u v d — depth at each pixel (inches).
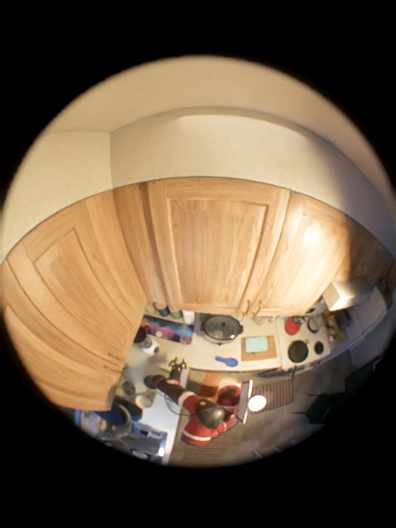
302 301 25.17
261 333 42.85
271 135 8.20
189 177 14.10
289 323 40.93
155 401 21.70
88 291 13.25
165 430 12.05
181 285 26.79
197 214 17.14
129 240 22.34
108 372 13.29
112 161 11.82
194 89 3.56
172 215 17.91
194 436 4.48
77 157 6.09
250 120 7.51
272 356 33.57
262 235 17.49
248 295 25.59
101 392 9.01
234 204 15.75
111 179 13.58
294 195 12.86
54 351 4.78
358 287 16.15
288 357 32.06
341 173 7.08
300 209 13.75
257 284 23.37
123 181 13.94
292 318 42.04
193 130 9.46
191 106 6.96
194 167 12.52
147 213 18.67
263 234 17.33
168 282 26.44
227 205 15.95
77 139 4.30
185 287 26.72
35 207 3.32
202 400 10.53
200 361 35.49
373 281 15.60
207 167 12.36
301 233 15.98
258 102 4.42
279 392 37.30
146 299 33.15
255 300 26.36
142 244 22.51
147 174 13.35
